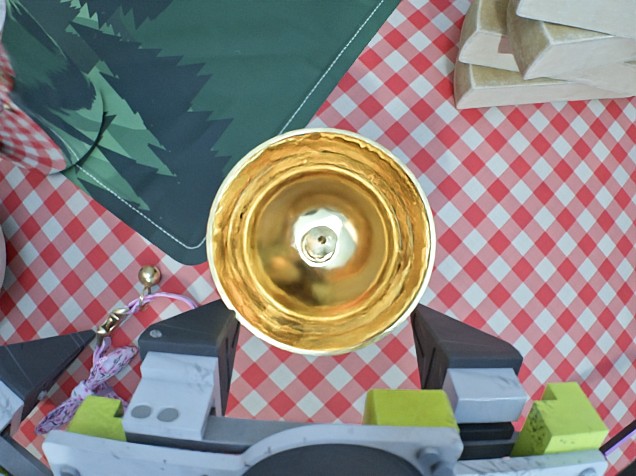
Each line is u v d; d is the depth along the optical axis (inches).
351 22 10.23
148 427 4.45
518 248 9.95
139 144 9.66
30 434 8.89
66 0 9.92
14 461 6.04
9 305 9.16
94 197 9.49
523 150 10.19
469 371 5.42
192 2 10.07
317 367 9.45
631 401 9.75
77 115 8.21
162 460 4.19
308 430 4.14
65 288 9.29
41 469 6.56
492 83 9.09
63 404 7.99
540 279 9.91
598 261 10.04
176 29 9.98
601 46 7.09
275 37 10.08
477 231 9.93
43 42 6.62
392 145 10.01
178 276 9.47
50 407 9.00
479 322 9.74
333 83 10.04
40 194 9.46
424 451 4.03
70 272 9.34
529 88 9.33
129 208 9.51
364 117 10.04
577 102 10.42
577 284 9.95
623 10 6.17
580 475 4.37
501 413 5.08
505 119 10.24
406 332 9.63
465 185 10.02
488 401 4.99
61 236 9.40
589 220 10.13
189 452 4.34
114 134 9.65
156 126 9.72
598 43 6.94
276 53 10.04
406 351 9.59
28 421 8.92
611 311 9.94
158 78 9.83
